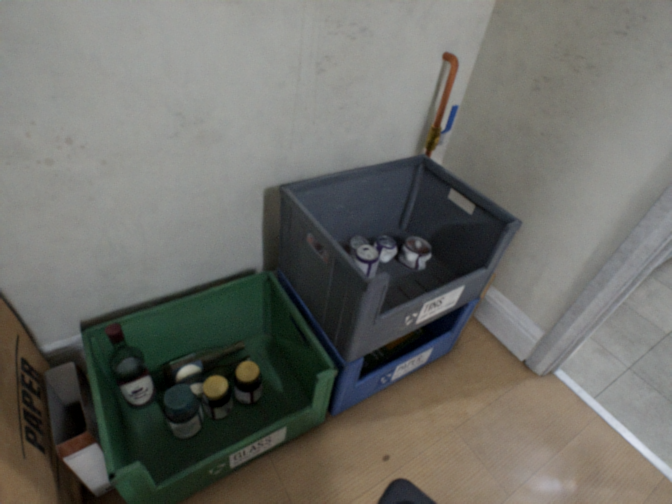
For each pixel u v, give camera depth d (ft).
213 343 3.665
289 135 3.088
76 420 2.998
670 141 2.613
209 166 2.882
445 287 2.943
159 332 3.187
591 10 2.789
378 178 3.462
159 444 3.050
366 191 3.484
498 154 3.754
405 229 4.136
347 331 2.667
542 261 3.668
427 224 3.833
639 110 2.710
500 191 3.851
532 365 4.035
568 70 3.023
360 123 3.408
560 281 3.566
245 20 2.389
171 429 2.996
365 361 3.742
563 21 2.959
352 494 2.975
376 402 3.578
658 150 2.681
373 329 2.694
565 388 3.937
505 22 3.337
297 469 3.063
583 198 3.192
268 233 3.643
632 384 4.076
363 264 3.163
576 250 3.360
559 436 3.537
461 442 3.387
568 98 3.078
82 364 3.336
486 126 3.781
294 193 3.029
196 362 3.421
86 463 2.414
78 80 2.125
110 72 2.181
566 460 3.376
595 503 3.138
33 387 2.448
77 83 2.131
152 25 2.150
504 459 3.318
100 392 2.492
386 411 3.523
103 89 2.212
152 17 2.127
